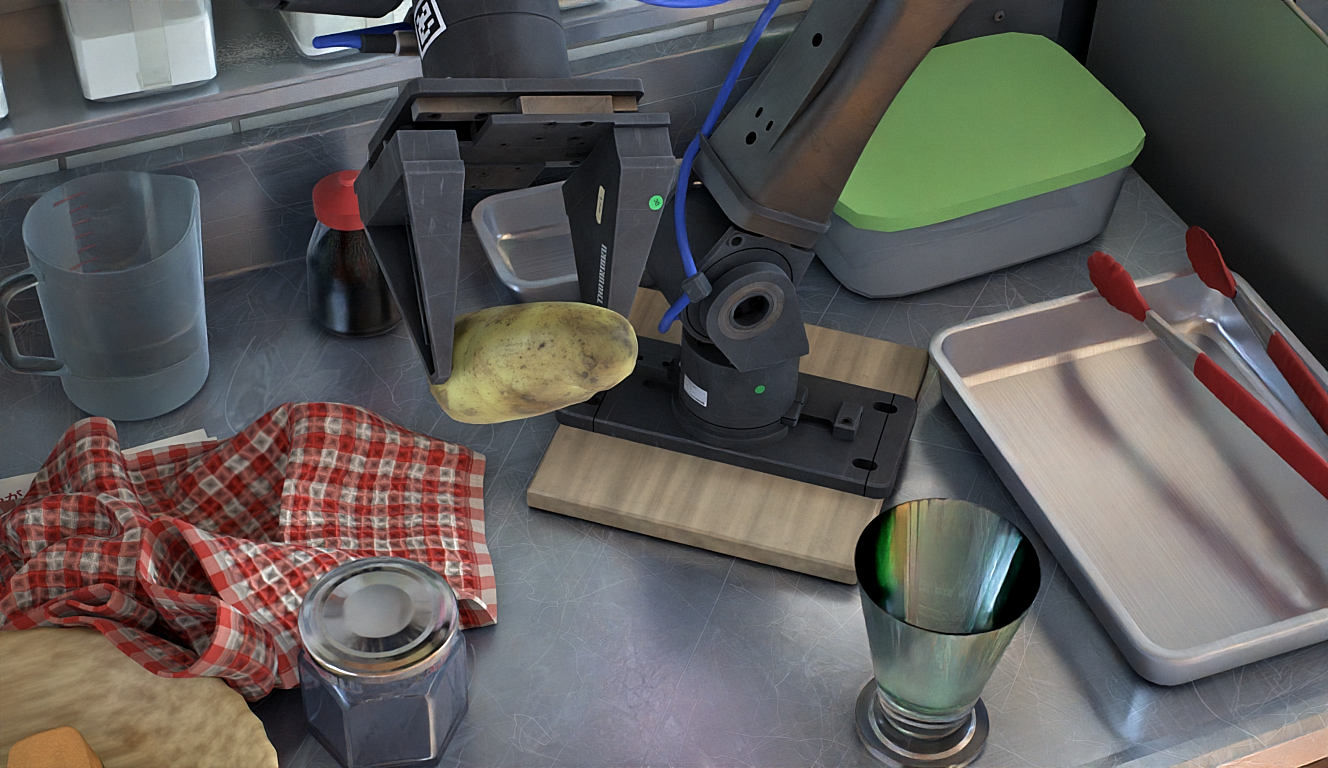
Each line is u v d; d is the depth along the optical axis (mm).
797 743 1061
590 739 1059
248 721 1011
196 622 1045
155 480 1175
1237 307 1239
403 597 1017
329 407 1148
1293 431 1230
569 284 1271
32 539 1075
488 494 1180
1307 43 1251
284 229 1305
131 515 1080
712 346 1155
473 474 1183
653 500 1160
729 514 1154
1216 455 1214
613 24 1179
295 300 1295
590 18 1171
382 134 912
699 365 1153
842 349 1254
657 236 1118
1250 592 1139
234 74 1120
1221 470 1206
